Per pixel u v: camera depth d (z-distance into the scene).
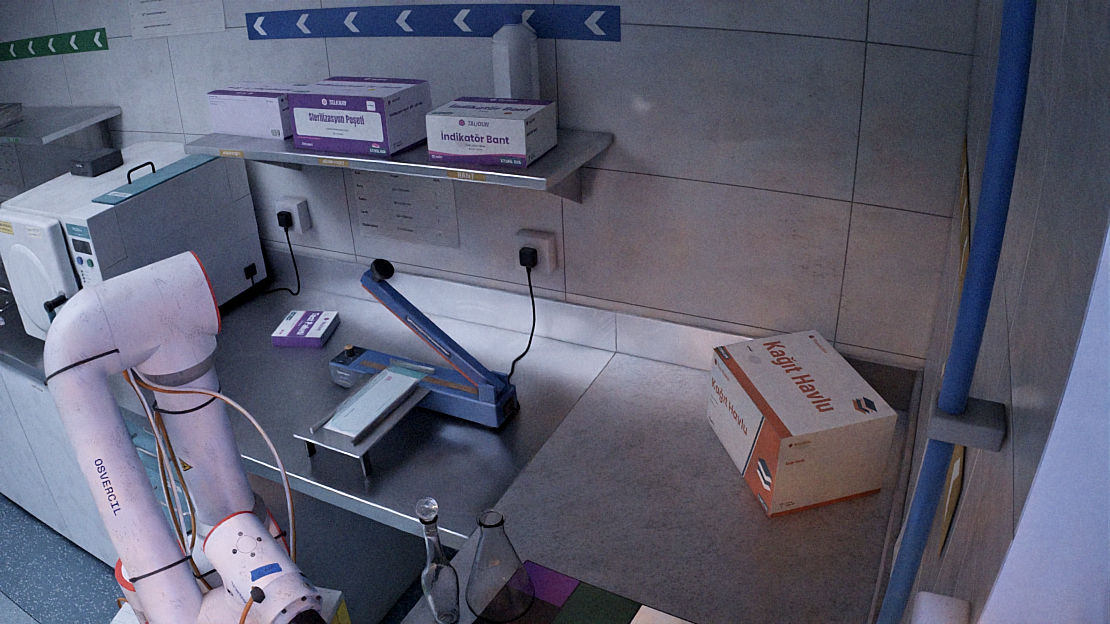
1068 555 0.289
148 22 2.041
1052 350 0.296
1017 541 0.297
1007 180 0.324
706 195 1.579
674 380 1.721
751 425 1.365
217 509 1.091
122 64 2.172
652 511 1.368
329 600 1.295
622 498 1.401
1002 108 0.312
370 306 2.083
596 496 1.409
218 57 1.985
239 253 2.110
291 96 1.579
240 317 2.064
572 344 1.871
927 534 0.426
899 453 1.459
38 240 1.702
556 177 1.408
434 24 1.666
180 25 1.991
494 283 1.917
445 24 1.654
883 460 1.331
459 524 1.360
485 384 1.553
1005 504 0.333
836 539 1.277
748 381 1.399
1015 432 0.348
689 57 1.465
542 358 1.823
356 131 1.539
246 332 1.990
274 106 1.669
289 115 1.695
